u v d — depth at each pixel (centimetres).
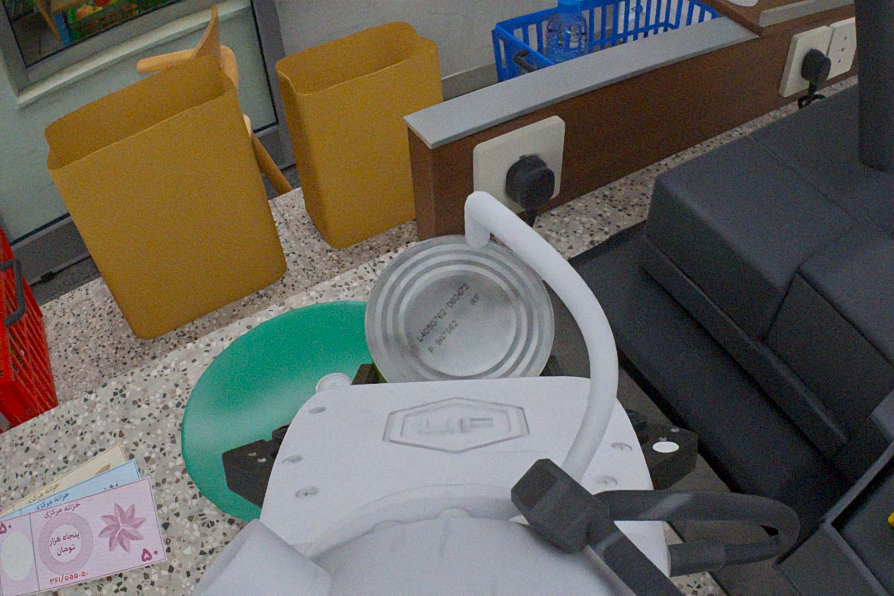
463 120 51.4
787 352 34.5
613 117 59.2
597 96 56.2
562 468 10.9
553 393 20.4
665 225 39.3
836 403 32.0
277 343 53.8
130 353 79.2
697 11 203.6
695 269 38.4
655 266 42.0
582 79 55.0
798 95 75.2
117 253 69.3
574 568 10.2
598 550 10.0
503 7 220.3
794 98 75.1
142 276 73.2
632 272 44.0
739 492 33.6
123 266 70.9
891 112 29.9
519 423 18.0
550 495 10.2
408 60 75.1
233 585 9.1
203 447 47.3
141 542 42.5
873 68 29.3
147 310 76.8
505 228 9.5
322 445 17.4
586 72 55.7
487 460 15.7
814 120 42.1
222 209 73.8
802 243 34.2
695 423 36.3
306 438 18.0
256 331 53.7
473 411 19.4
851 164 38.8
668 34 60.6
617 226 61.8
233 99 66.7
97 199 63.8
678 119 64.7
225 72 122.5
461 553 10.0
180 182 68.5
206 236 75.0
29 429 49.0
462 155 52.7
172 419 49.9
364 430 18.1
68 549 41.7
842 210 36.1
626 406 41.8
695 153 68.7
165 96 72.7
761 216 35.7
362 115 76.4
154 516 43.9
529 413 18.8
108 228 66.7
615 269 44.2
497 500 12.1
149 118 73.4
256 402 50.5
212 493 44.2
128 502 44.6
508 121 52.8
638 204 63.6
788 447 34.7
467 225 11.3
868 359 28.8
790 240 34.4
